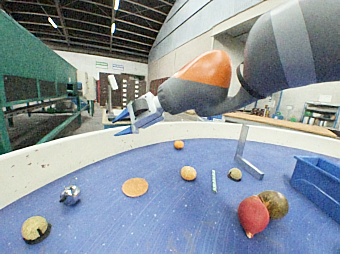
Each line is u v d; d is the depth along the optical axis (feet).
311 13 0.367
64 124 6.745
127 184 1.307
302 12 0.387
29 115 13.574
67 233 0.761
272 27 0.479
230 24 19.731
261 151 2.542
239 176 1.507
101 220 0.901
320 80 0.481
